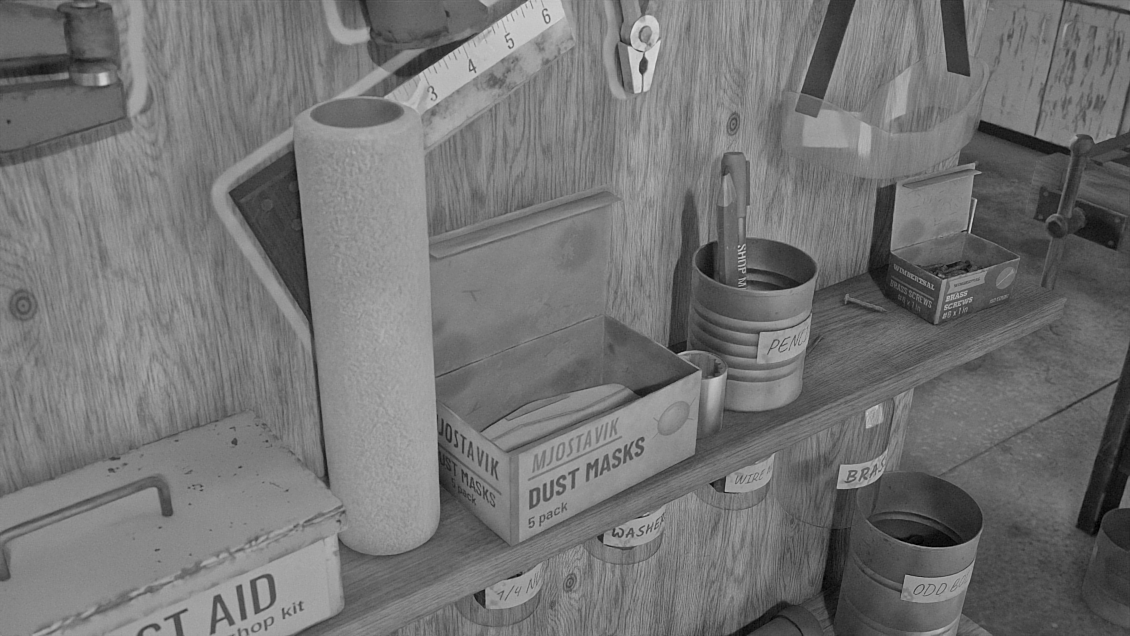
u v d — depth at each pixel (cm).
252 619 52.2
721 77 71.4
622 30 64.7
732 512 91.9
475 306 63.3
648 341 67.9
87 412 55.3
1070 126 410.5
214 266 56.2
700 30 68.8
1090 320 319.0
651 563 88.1
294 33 53.7
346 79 56.3
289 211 55.4
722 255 67.4
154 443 56.6
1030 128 423.7
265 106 54.4
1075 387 288.4
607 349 71.3
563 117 65.3
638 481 65.0
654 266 74.8
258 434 57.4
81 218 51.3
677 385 63.8
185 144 52.8
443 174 62.0
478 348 64.9
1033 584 224.9
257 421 58.4
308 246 51.9
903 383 76.8
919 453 262.7
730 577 95.7
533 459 58.5
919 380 77.9
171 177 53.0
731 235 66.9
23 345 52.1
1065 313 322.4
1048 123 417.2
